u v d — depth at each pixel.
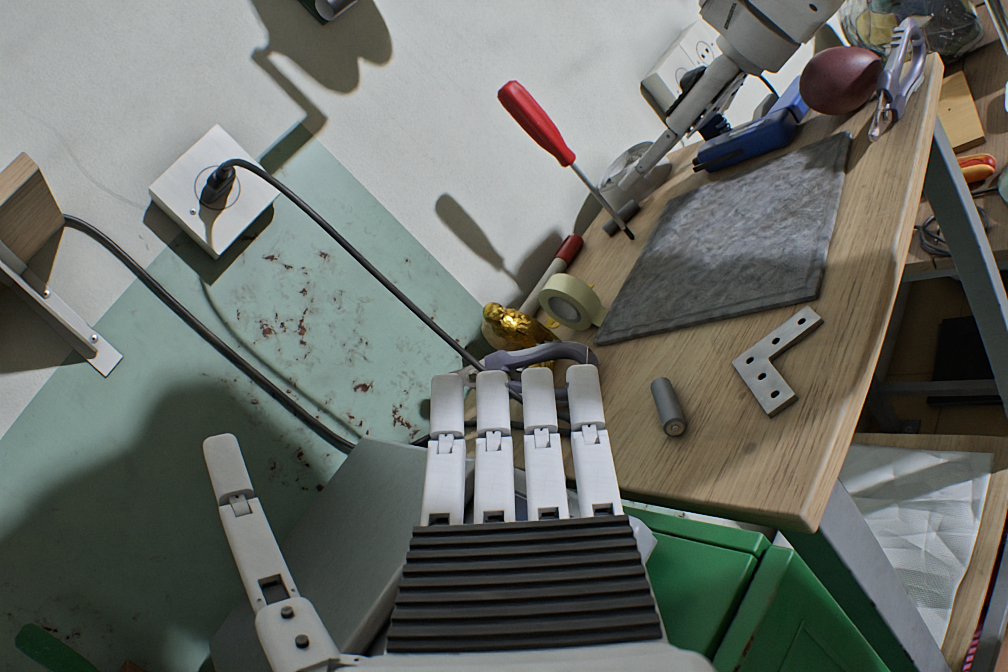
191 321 0.515
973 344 1.038
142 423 0.493
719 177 0.581
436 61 0.666
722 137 0.575
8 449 0.430
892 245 0.337
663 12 0.880
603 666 0.089
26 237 0.402
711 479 0.324
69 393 0.461
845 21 1.076
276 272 0.565
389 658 0.103
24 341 0.443
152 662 0.476
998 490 0.655
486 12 0.706
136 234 0.498
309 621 0.166
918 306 1.237
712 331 0.418
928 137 0.391
